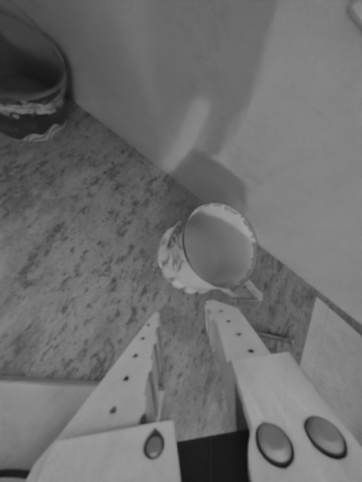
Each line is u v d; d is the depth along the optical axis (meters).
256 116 0.157
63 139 0.223
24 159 0.202
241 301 0.261
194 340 0.222
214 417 0.209
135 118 0.217
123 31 0.154
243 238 0.191
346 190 0.171
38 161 0.207
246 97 0.150
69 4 0.157
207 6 0.121
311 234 0.232
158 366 0.081
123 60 0.172
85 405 0.055
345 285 0.279
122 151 0.249
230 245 0.213
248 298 0.181
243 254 0.191
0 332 0.161
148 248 0.229
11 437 0.140
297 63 0.122
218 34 0.129
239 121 0.167
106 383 0.061
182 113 0.186
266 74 0.133
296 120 0.147
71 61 0.198
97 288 0.197
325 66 0.117
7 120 0.179
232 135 0.180
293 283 0.307
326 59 0.115
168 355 0.207
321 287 0.313
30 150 0.206
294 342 0.248
